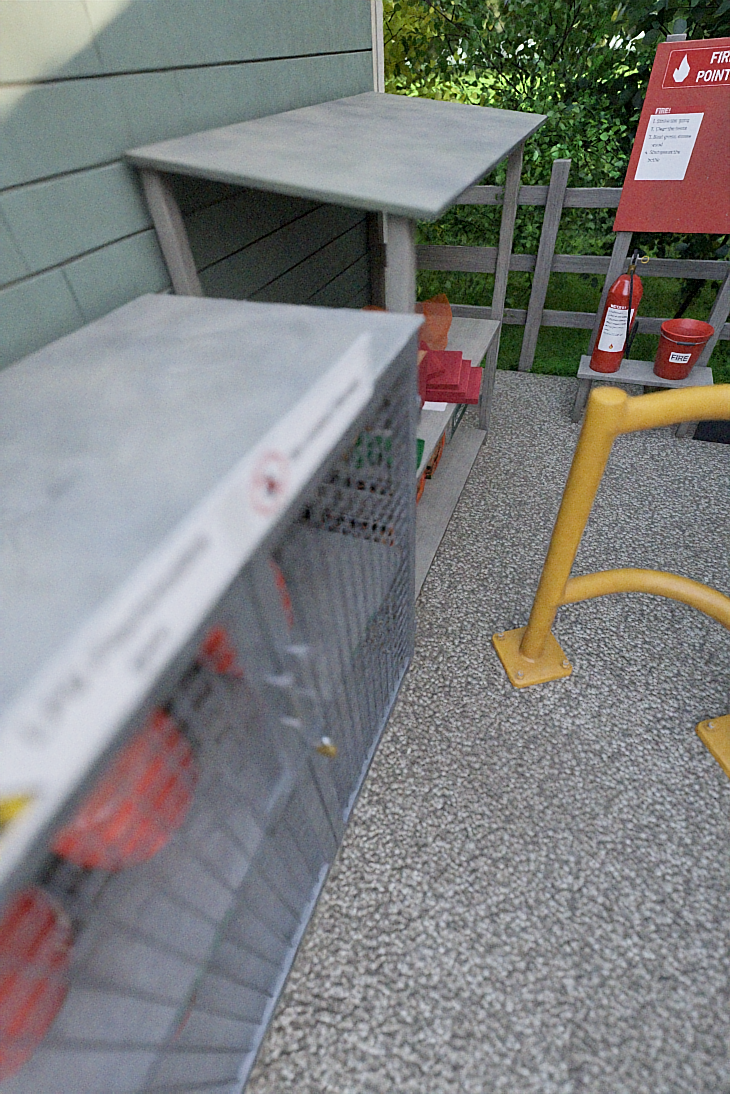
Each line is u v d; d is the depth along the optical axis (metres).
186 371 0.931
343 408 0.755
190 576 0.501
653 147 2.221
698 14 2.412
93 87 1.048
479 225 3.505
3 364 1.005
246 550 0.590
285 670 0.805
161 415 0.820
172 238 1.253
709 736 1.618
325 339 0.993
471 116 1.792
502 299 2.349
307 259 1.957
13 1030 0.665
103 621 0.409
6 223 0.955
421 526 2.310
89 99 1.045
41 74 0.952
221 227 1.486
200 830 0.971
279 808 0.921
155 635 0.472
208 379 0.902
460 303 4.404
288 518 0.696
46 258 1.036
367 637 1.914
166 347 1.017
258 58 1.469
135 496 0.669
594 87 3.120
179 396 0.863
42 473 0.722
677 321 2.625
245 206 1.562
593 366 2.774
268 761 1.057
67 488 0.692
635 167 2.287
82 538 0.615
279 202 1.715
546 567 1.534
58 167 1.019
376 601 1.344
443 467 2.619
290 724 0.878
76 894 0.909
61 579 0.567
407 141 1.405
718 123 2.100
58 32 0.963
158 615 0.470
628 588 1.639
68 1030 0.780
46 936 0.734
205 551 0.515
